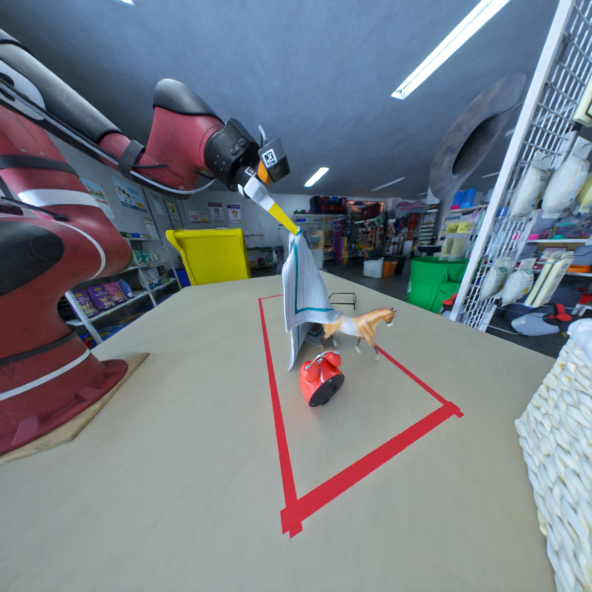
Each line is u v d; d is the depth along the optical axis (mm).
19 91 202
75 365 301
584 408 150
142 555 154
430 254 7522
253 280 1274
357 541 155
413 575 138
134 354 453
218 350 449
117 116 1992
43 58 1363
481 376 324
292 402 293
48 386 269
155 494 192
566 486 146
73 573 148
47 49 1304
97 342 1328
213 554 153
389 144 2940
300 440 236
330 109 2070
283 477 200
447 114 2274
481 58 1559
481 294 608
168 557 153
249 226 5505
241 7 1133
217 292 1004
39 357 259
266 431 250
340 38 1341
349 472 201
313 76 1640
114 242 371
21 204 291
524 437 213
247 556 151
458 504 173
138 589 139
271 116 2130
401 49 1445
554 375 202
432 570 140
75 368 301
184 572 145
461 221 4782
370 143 2875
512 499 174
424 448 220
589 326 168
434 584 134
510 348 395
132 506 184
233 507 180
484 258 624
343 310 654
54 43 1270
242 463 215
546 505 158
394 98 1956
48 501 192
